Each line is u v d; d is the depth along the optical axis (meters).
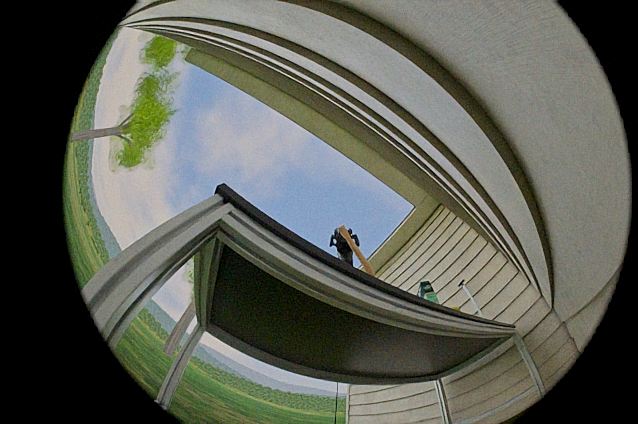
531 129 0.074
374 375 0.587
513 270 0.912
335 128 2.175
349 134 2.197
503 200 0.235
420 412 0.499
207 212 0.226
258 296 0.352
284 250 0.277
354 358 0.471
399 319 0.311
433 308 0.357
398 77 0.157
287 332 0.408
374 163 2.309
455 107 0.127
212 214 0.220
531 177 0.120
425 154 0.460
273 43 0.231
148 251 0.101
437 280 1.664
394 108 0.272
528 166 0.113
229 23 0.200
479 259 1.331
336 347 0.432
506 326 0.494
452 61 0.090
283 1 0.086
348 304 0.283
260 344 0.473
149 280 0.081
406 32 0.091
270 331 0.416
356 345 0.424
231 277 0.336
